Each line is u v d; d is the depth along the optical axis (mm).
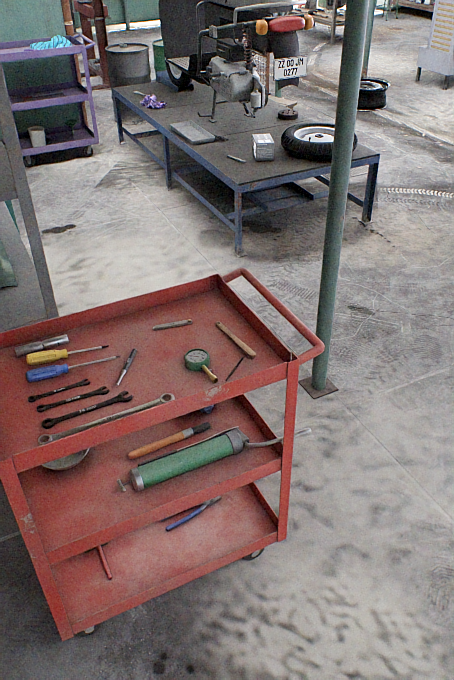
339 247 2000
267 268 3158
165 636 1611
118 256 3288
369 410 2292
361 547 1818
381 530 1865
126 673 1537
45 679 1528
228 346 1433
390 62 6777
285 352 1360
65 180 4164
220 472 1525
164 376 1349
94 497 1469
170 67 4458
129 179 4159
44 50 3962
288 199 3542
